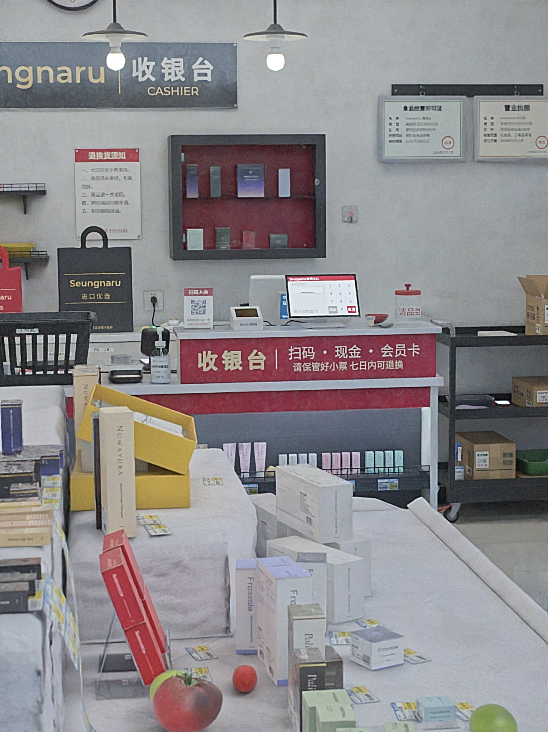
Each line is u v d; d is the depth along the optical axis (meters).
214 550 2.412
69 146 6.401
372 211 6.626
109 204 6.452
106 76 6.371
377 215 6.632
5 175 6.379
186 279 6.548
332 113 6.544
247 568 2.317
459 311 6.743
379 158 6.551
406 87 6.563
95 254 6.217
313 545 2.612
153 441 2.596
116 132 6.422
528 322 6.630
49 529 1.740
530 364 6.824
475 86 6.606
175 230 6.253
